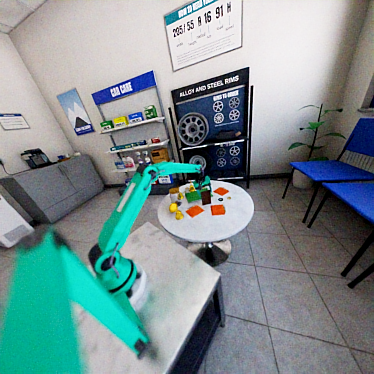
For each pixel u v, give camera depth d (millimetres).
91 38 1810
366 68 1187
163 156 2085
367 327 646
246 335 699
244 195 959
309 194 1572
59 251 157
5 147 2006
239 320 753
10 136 2059
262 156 1957
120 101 2098
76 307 528
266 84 1566
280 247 1078
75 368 69
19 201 2058
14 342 73
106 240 431
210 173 2229
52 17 1812
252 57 1488
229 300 841
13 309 89
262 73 1529
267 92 1598
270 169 2016
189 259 615
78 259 209
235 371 609
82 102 2305
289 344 646
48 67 2165
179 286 522
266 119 1729
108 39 1764
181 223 828
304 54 1377
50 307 86
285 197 1608
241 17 1361
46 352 67
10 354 69
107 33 1735
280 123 1710
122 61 1844
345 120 1413
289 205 1476
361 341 614
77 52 1941
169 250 680
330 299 756
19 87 2178
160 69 1772
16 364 65
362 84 1227
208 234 710
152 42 1658
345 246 989
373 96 1196
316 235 1108
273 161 1950
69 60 2025
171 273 574
